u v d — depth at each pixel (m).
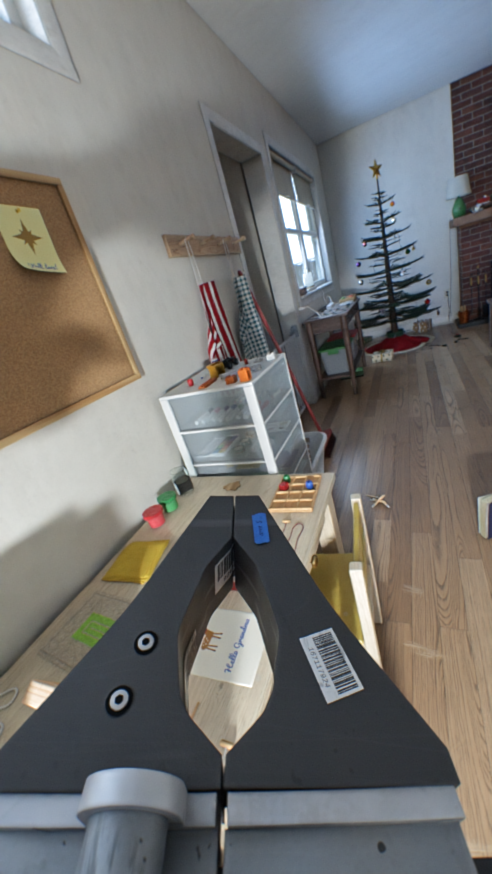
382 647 1.091
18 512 0.833
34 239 0.905
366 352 4.499
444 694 0.931
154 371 1.309
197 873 0.051
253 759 0.061
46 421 0.892
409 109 3.840
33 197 0.911
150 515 1.076
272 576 0.095
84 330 1.026
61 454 0.945
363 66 2.825
